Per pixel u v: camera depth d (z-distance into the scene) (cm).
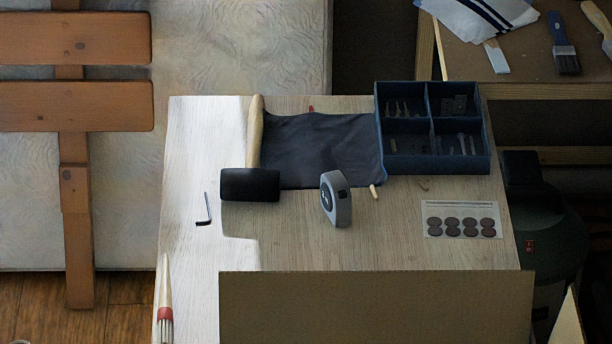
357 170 261.7
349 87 359.2
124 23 314.5
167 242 246.8
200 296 236.9
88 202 329.4
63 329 338.2
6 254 345.1
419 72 349.1
